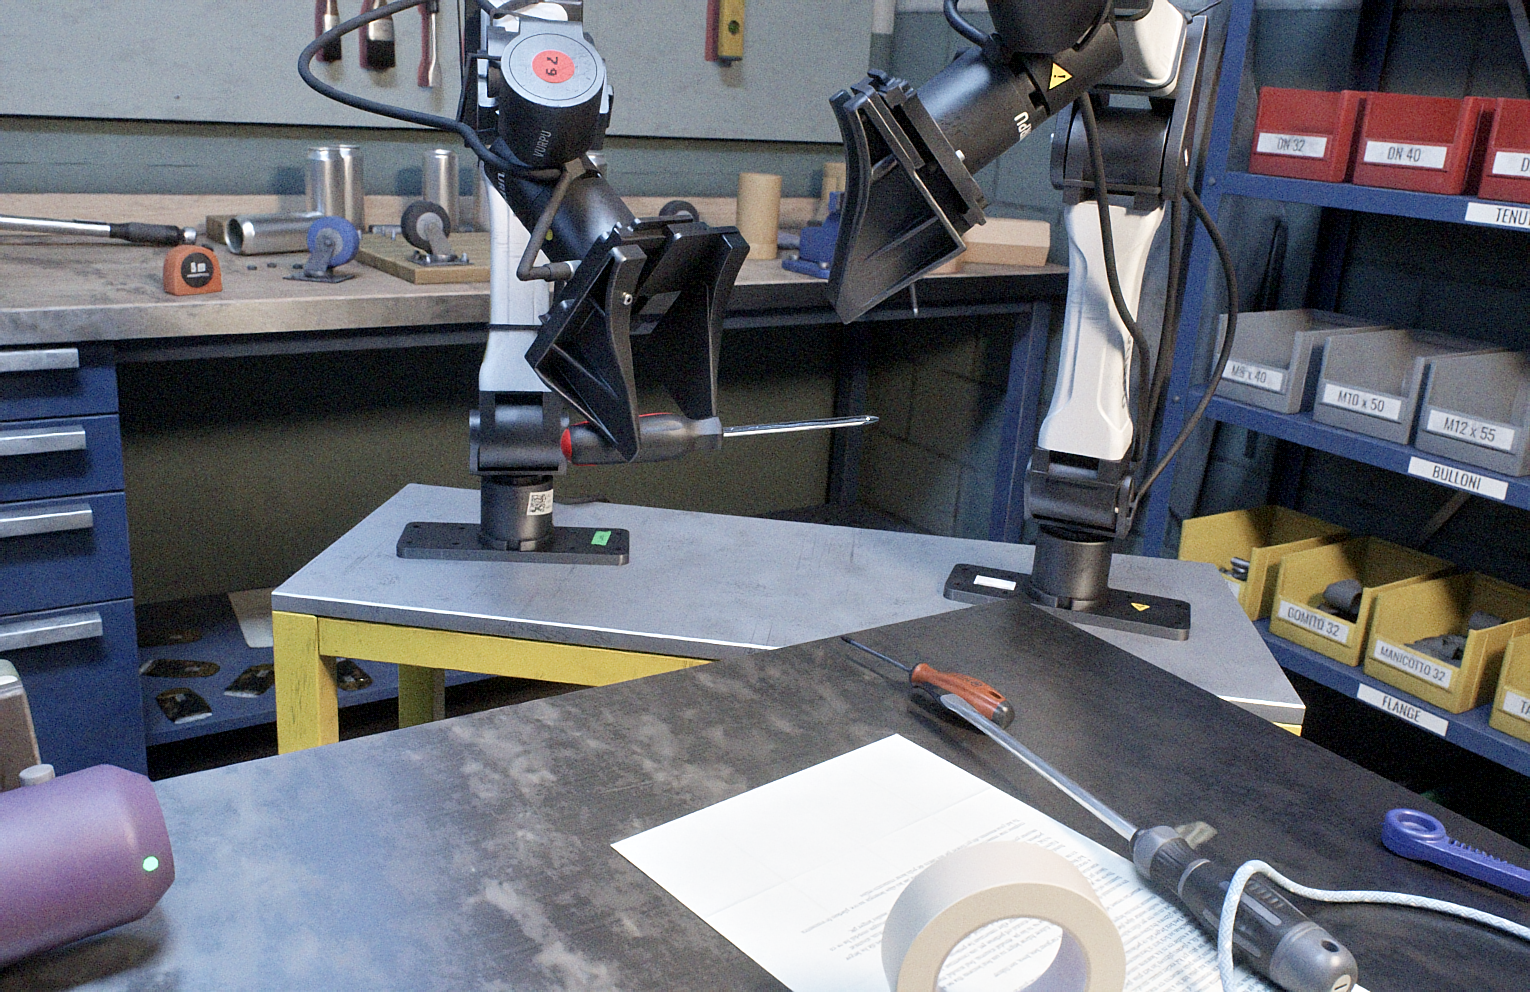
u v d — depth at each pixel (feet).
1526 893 2.162
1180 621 3.509
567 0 3.355
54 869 1.705
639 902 2.025
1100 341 3.240
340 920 1.940
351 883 2.028
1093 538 3.523
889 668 2.894
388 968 1.845
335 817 2.200
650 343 2.728
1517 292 6.521
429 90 8.300
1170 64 2.947
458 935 1.923
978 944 1.971
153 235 7.194
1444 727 5.866
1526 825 6.574
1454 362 5.894
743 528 4.120
